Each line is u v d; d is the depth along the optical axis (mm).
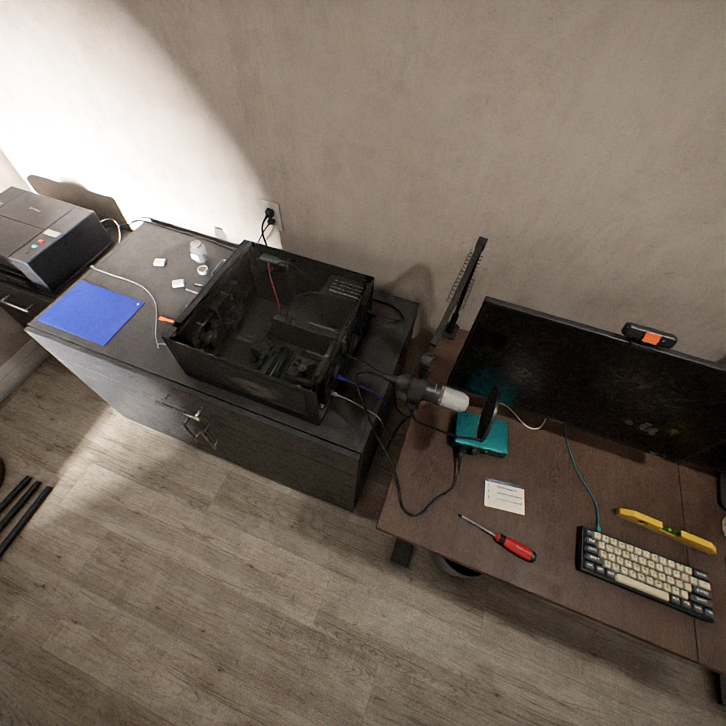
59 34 1088
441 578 1550
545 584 911
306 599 1494
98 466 1756
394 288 1396
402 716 1313
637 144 798
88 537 1590
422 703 1333
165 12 936
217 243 1517
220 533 1615
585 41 706
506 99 820
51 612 1443
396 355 1247
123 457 1783
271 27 877
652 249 953
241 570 1542
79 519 1627
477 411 1164
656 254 959
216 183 1313
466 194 1018
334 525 1648
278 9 844
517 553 927
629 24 669
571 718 1324
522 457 1087
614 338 741
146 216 1600
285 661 1385
